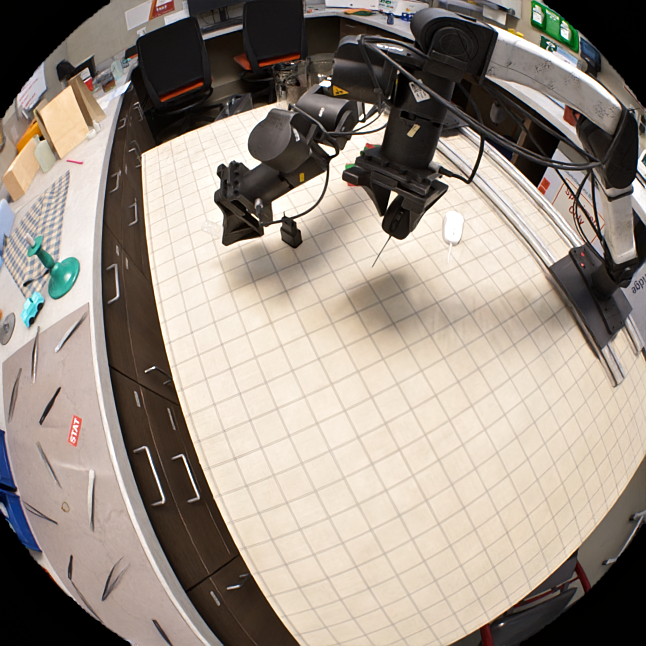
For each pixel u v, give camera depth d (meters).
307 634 0.291
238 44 2.053
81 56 1.237
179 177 0.705
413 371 0.478
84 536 0.299
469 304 0.526
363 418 0.449
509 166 0.664
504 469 0.399
